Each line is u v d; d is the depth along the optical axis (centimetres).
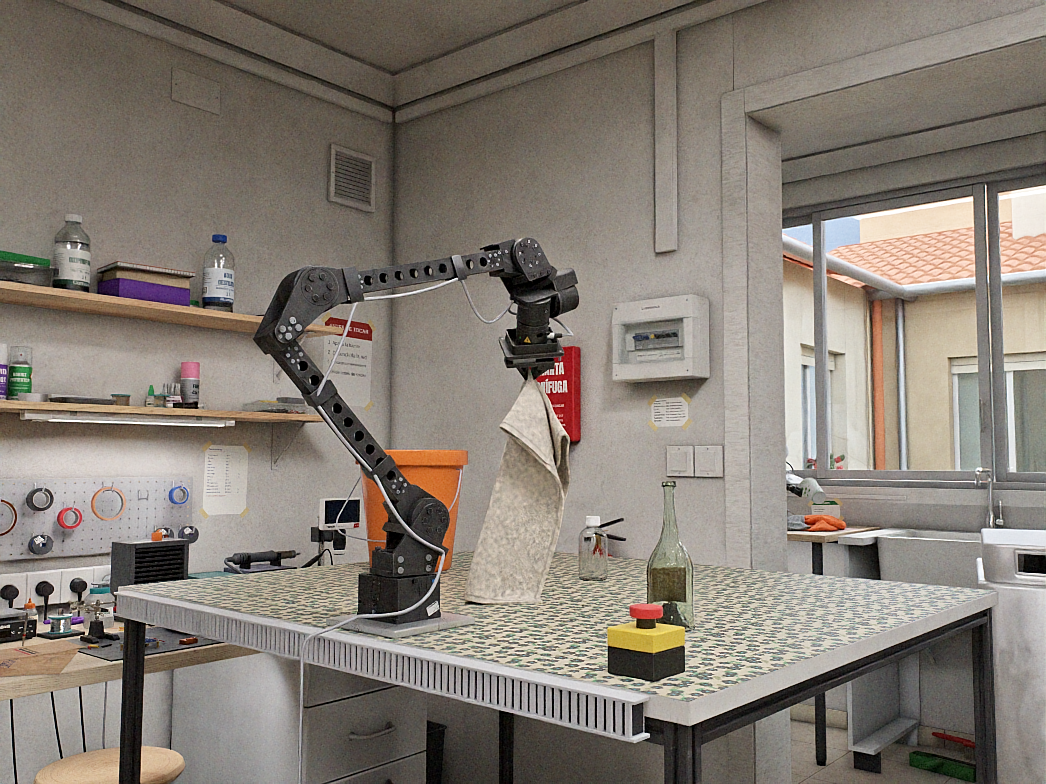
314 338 314.3
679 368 251.3
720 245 256.3
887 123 384.3
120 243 264.0
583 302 285.4
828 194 424.9
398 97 342.4
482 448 308.9
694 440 258.0
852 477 415.7
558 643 130.1
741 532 246.6
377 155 339.5
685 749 100.4
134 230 267.4
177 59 280.0
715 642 131.2
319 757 231.1
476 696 116.1
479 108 318.6
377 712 245.9
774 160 265.3
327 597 172.6
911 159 402.0
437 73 327.2
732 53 257.2
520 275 166.2
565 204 292.1
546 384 287.7
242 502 290.4
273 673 238.2
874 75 230.6
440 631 138.9
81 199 256.1
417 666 123.1
